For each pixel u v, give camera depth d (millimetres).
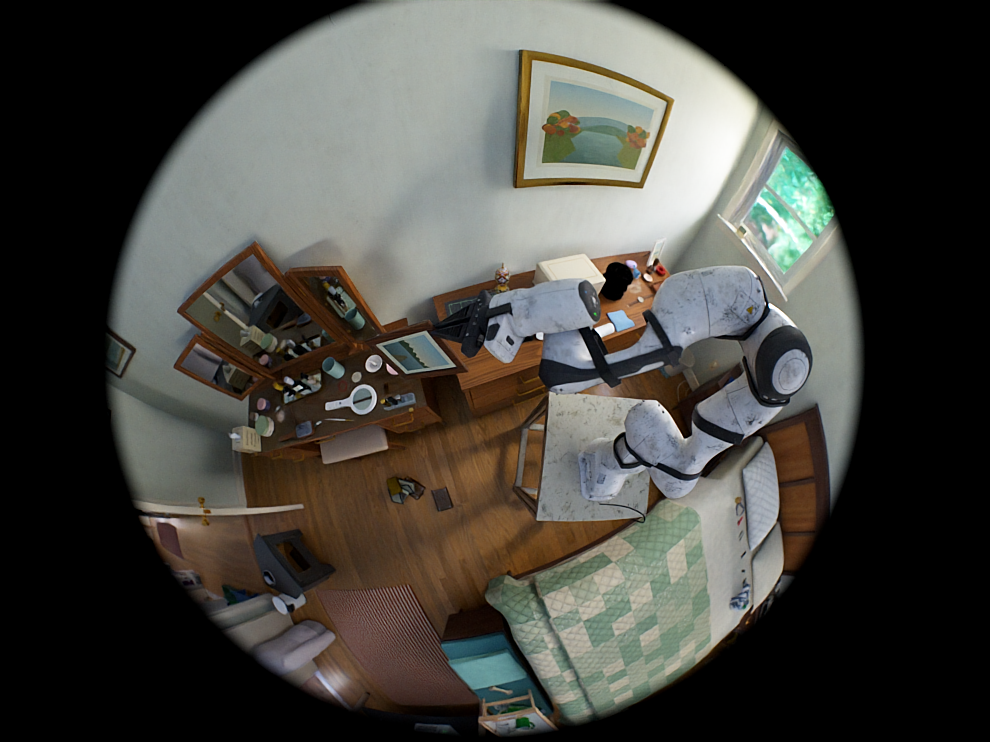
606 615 589
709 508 756
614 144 535
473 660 546
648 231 1049
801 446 512
